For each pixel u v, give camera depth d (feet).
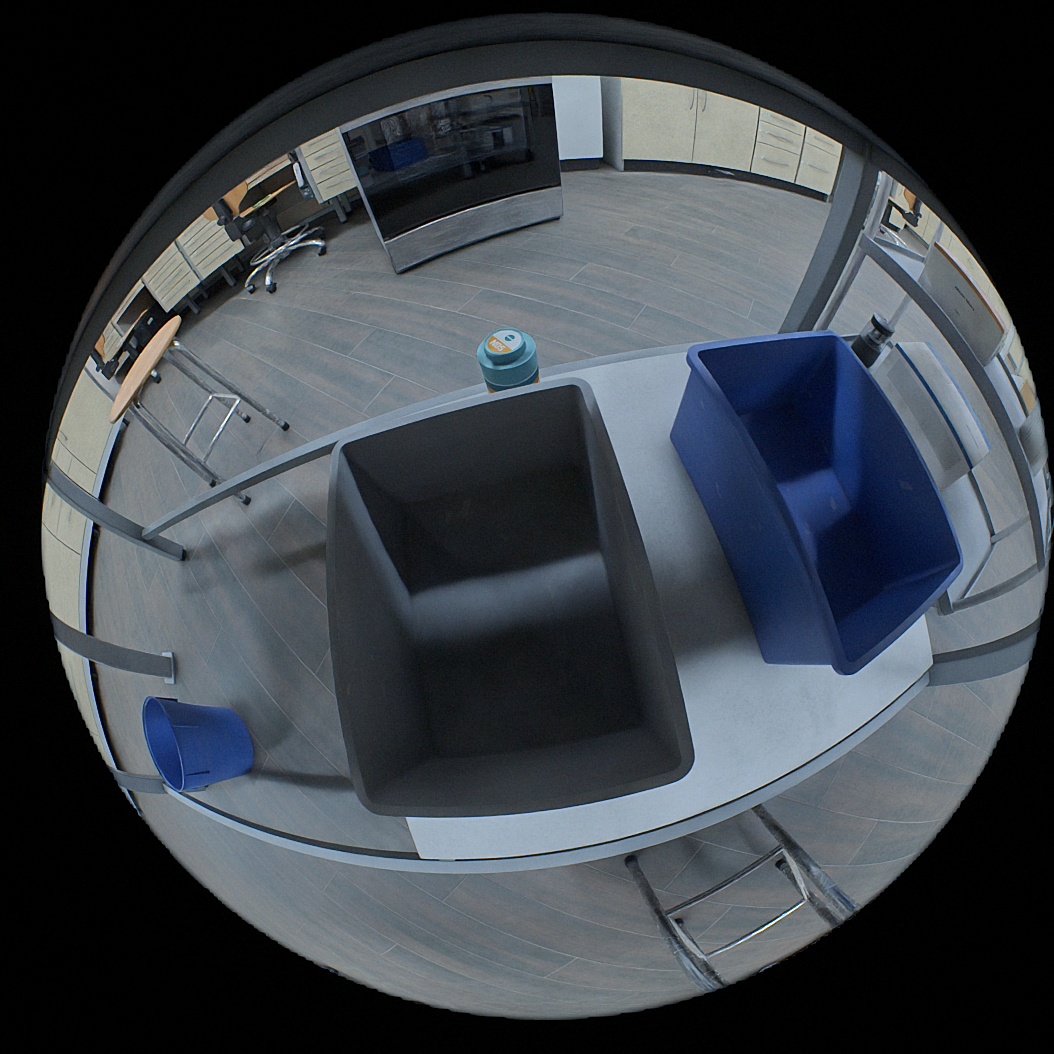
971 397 2.626
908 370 1.627
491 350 1.441
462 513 1.702
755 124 3.410
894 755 1.490
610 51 0.400
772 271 3.481
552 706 1.361
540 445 1.528
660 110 3.546
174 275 3.446
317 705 2.096
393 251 3.503
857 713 1.164
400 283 3.795
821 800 1.520
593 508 1.550
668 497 1.660
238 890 1.095
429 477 1.570
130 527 1.869
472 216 3.558
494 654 1.458
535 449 1.548
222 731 1.709
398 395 3.024
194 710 1.591
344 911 1.338
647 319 3.139
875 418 1.208
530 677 1.413
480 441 1.412
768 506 1.089
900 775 1.384
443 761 1.247
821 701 1.229
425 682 1.430
